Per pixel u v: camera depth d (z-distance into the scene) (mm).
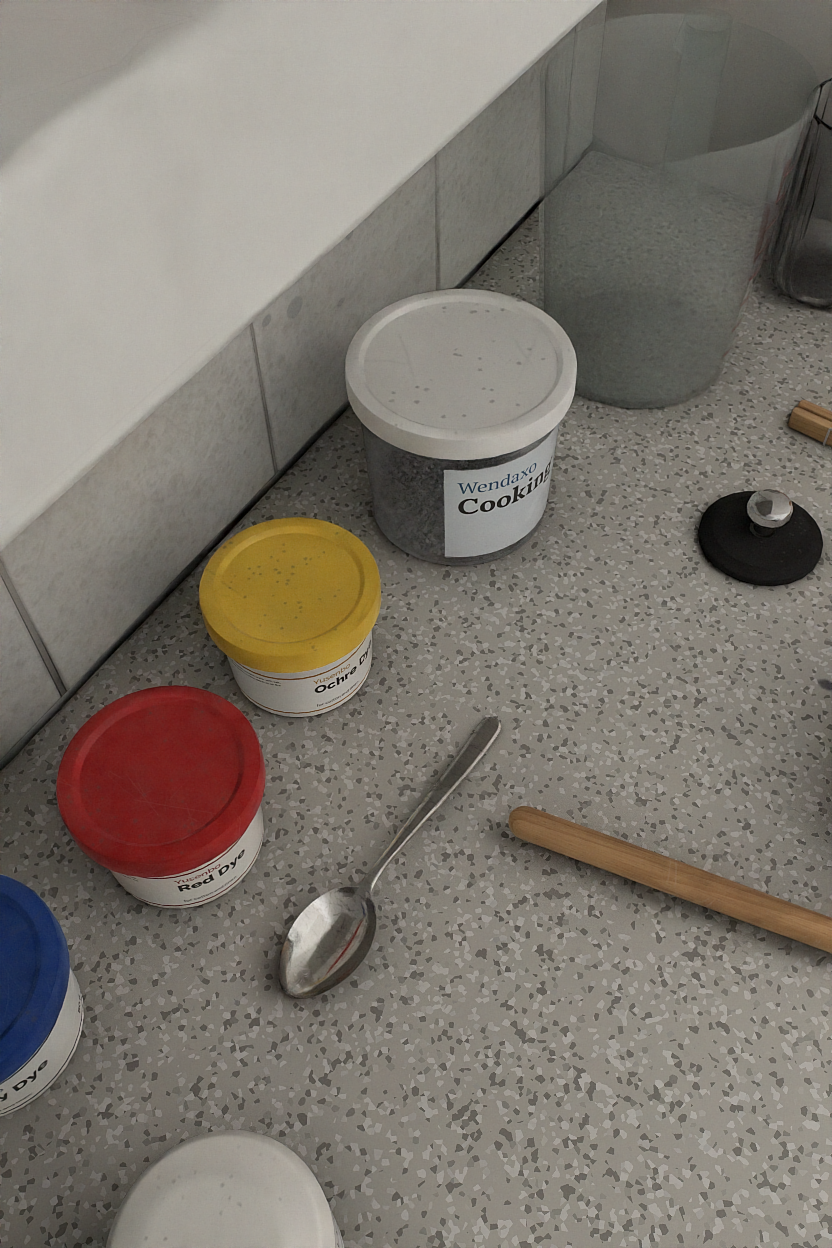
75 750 394
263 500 539
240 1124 369
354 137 85
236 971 400
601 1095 372
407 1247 346
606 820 433
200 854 373
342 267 519
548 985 394
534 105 624
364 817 435
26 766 452
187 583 509
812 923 390
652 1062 378
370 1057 381
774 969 396
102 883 421
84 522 433
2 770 452
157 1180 304
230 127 72
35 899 361
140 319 72
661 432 562
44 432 69
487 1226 349
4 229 60
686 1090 372
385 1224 350
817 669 473
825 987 392
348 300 536
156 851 370
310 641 421
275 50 73
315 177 83
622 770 446
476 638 487
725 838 427
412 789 442
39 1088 370
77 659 467
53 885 421
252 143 75
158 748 396
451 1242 347
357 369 464
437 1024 387
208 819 379
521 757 450
